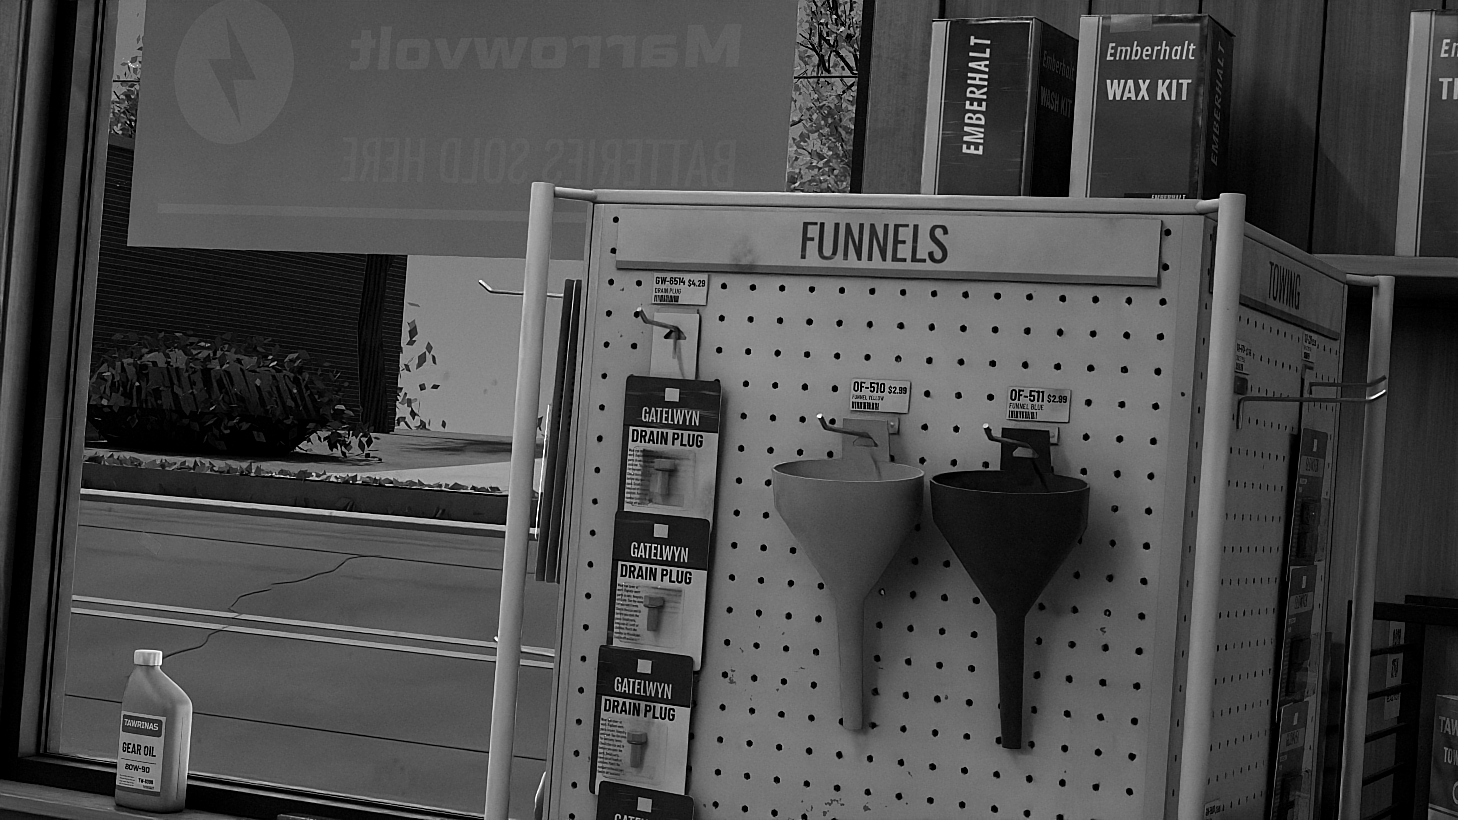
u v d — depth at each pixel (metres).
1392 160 2.816
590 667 1.950
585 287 1.969
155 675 3.543
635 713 1.921
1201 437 1.781
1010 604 1.753
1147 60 2.718
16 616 3.740
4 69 3.720
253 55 3.621
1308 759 2.172
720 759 1.895
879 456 1.829
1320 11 2.862
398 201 3.495
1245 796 1.965
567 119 3.381
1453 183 2.566
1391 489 2.796
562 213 3.376
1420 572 2.777
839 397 1.868
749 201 1.910
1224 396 1.702
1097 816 1.762
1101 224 1.782
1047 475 1.771
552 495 2.000
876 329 1.858
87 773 3.665
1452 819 2.540
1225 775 1.904
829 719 1.857
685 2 3.310
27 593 3.733
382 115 3.515
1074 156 2.749
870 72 3.108
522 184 3.407
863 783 1.842
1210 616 1.699
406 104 3.498
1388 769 2.648
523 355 1.949
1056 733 1.779
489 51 3.442
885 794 1.834
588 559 1.956
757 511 1.893
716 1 3.289
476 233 3.435
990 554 1.734
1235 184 2.895
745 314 1.907
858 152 3.169
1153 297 1.765
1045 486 1.773
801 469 1.843
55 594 3.773
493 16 3.442
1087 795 1.766
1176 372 1.753
